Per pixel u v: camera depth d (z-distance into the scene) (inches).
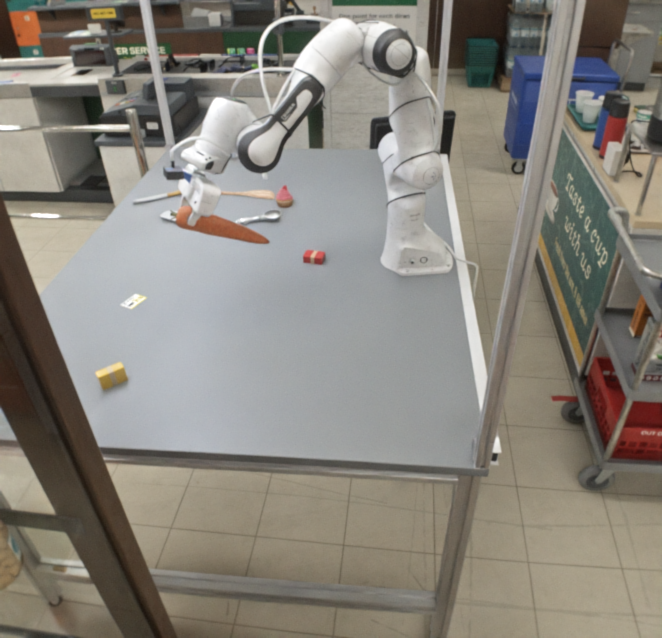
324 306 64.66
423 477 48.12
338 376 55.23
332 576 72.64
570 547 74.83
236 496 82.61
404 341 59.28
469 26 249.34
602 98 108.54
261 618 68.55
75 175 166.34
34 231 150.23
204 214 54.96
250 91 137.27
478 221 148.46
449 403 52.02
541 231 125.74
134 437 49.72
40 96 144.04
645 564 72.33
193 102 133.16
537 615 67.79
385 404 52.09
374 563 73.91
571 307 101.21
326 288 67.60
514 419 93.18
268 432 49.75
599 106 104.49
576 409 90.26
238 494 82.87
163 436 49.72
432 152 60.67
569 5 26.55
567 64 27.89
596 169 92.86
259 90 136.87
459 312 63.11
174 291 67.87
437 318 62.33
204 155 54.18
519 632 66.26
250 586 63.24
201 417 51.39
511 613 68.14
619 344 76.13
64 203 163.51
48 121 151.63
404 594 61.69
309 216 82.78
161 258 74.12
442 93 95.60
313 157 101.03
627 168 89.79
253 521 79.27
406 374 55.24
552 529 77.08
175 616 68.87
